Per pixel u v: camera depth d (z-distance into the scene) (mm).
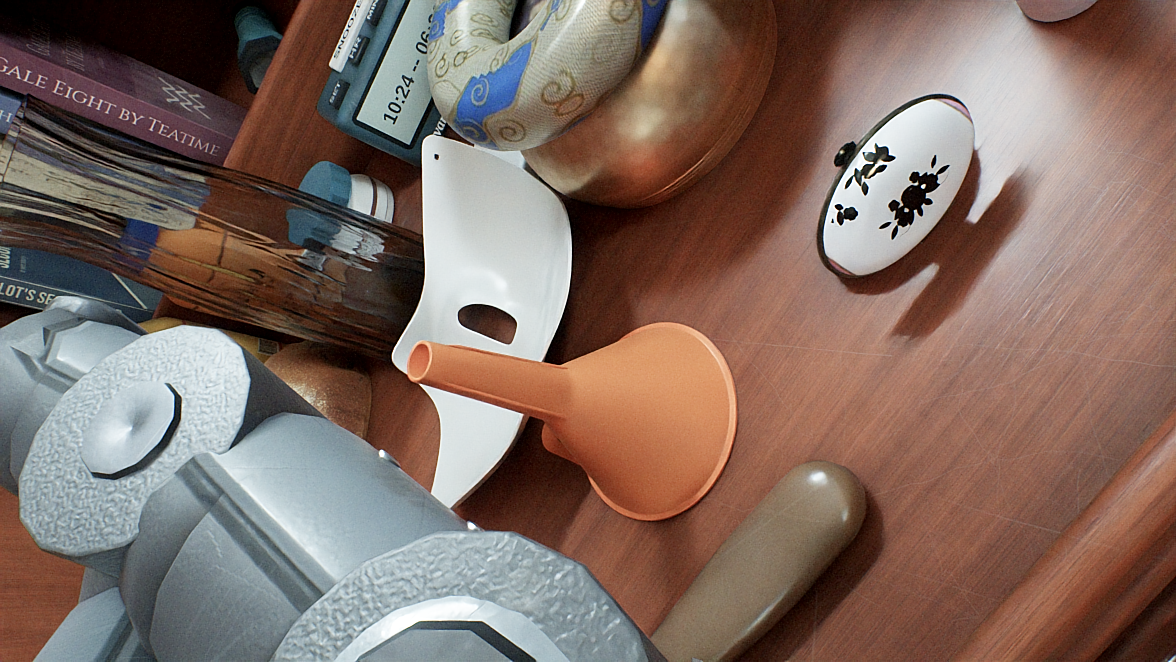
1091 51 212
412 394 418
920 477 216
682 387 262
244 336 504
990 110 229
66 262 533
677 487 265
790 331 258
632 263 321
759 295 271
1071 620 164
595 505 301
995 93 229
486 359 225
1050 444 195
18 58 426
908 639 207
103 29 625
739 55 271
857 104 262
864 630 216
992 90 230
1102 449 187
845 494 214
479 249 378
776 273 268
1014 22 230
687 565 264
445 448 367
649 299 309
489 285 371
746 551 229
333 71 442
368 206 472
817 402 244
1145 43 203
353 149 527
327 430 53
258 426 51
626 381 255
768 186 280
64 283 509
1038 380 201
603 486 279
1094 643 180
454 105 278
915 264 233
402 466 407
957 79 239
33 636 326
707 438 261
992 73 231
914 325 228
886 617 213
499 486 346
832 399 241
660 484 264
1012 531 196
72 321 66
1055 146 213
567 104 251
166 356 55
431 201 379
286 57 473
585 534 301
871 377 234
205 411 51
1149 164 195
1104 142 204
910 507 216
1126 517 160
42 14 599
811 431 243
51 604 343
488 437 347
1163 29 201
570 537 306
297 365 429
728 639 228
